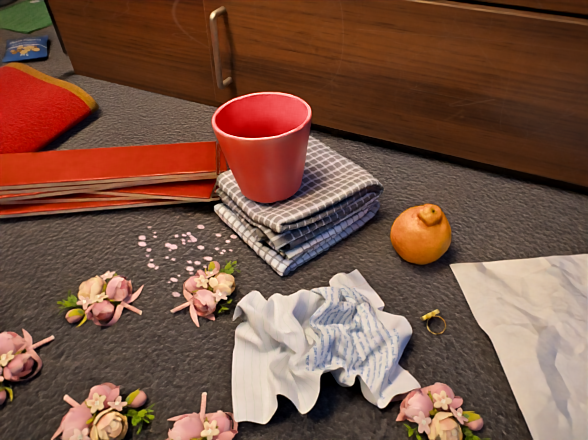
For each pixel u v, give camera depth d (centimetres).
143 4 69.2
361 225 55.0
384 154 67.6
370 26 55.5
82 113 70.7
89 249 52.2
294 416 38.0
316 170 53.2
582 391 39.1
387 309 46.4
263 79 67.3
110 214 56.8
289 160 44.2
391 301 47.2
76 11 75.6
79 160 56.0
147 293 47.5
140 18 71.2
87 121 73.6
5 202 55.0
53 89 70.3
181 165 55.3
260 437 36.7
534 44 49.5
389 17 53.9
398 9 52.8
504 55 51.5
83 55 82.1
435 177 63.5
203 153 57.5
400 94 60.0
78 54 82.5
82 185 53.7
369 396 37.6
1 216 54.2
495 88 54.5
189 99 78.8
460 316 45.9
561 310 44.1
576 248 53.3
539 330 42.3
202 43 69.6
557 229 55.8
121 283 45.5
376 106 62.7
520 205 59.1
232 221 52.6
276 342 42.0
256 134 51.2
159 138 70.1
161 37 72.1
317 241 49.9
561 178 58.8
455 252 52.6
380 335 40.6
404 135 64.0
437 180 62.9
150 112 76.1
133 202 55.8
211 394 39.4
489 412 38.5
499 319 44.1
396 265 51.0
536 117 54.8
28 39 93.6
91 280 45.7
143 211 57.3
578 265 51.0
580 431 36.4
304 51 61.5
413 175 63.8
